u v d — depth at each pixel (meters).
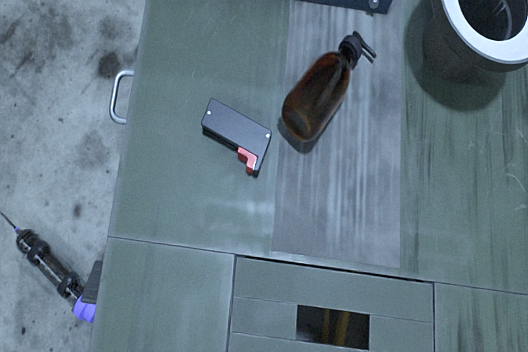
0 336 1.003
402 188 0.569
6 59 1.158
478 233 0.561
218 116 0.546
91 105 1.144
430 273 0.545
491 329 0.534
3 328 1.007
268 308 0.524
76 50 1.176
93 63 1.171
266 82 0.591
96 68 1.168
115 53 1.181
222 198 0.551
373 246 0.548
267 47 0.603
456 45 0.499
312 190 0.560
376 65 0.607
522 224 0.567
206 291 0.524
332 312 1.061
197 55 0.594
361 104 0.592
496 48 0.502
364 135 0.582
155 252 0.531
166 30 0.600
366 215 0.557
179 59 0.591
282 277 0.533
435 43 0.581
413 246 0.552
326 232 0.549
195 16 0.608
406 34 0.622
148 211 0.542
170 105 0.575
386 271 0.543
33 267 1.042
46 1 1.204
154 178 0.552
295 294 0.530
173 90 0.580
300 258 0.540
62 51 1.173
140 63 0.586
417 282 0.542
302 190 0.559
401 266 0.545
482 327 0.534
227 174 0.559
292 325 0.521
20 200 1.076
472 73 0.591
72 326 1.017
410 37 0.621
